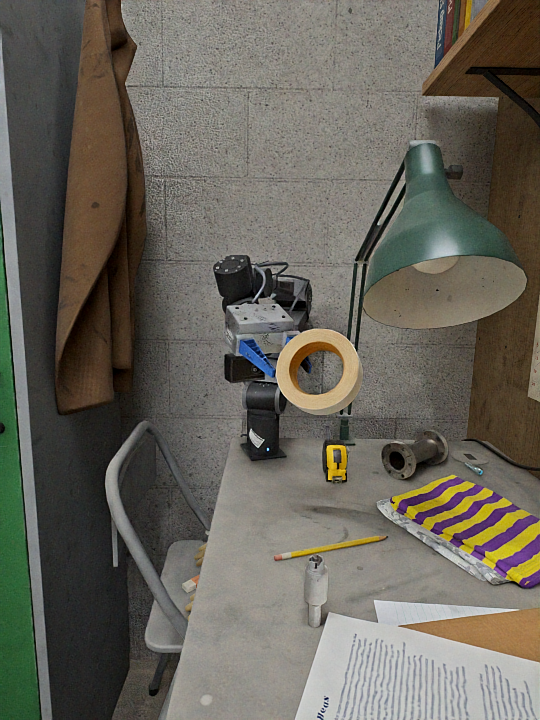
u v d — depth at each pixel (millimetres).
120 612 1234
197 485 1269
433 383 1219
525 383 962
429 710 398
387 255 456
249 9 1067
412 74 1090
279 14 1069
